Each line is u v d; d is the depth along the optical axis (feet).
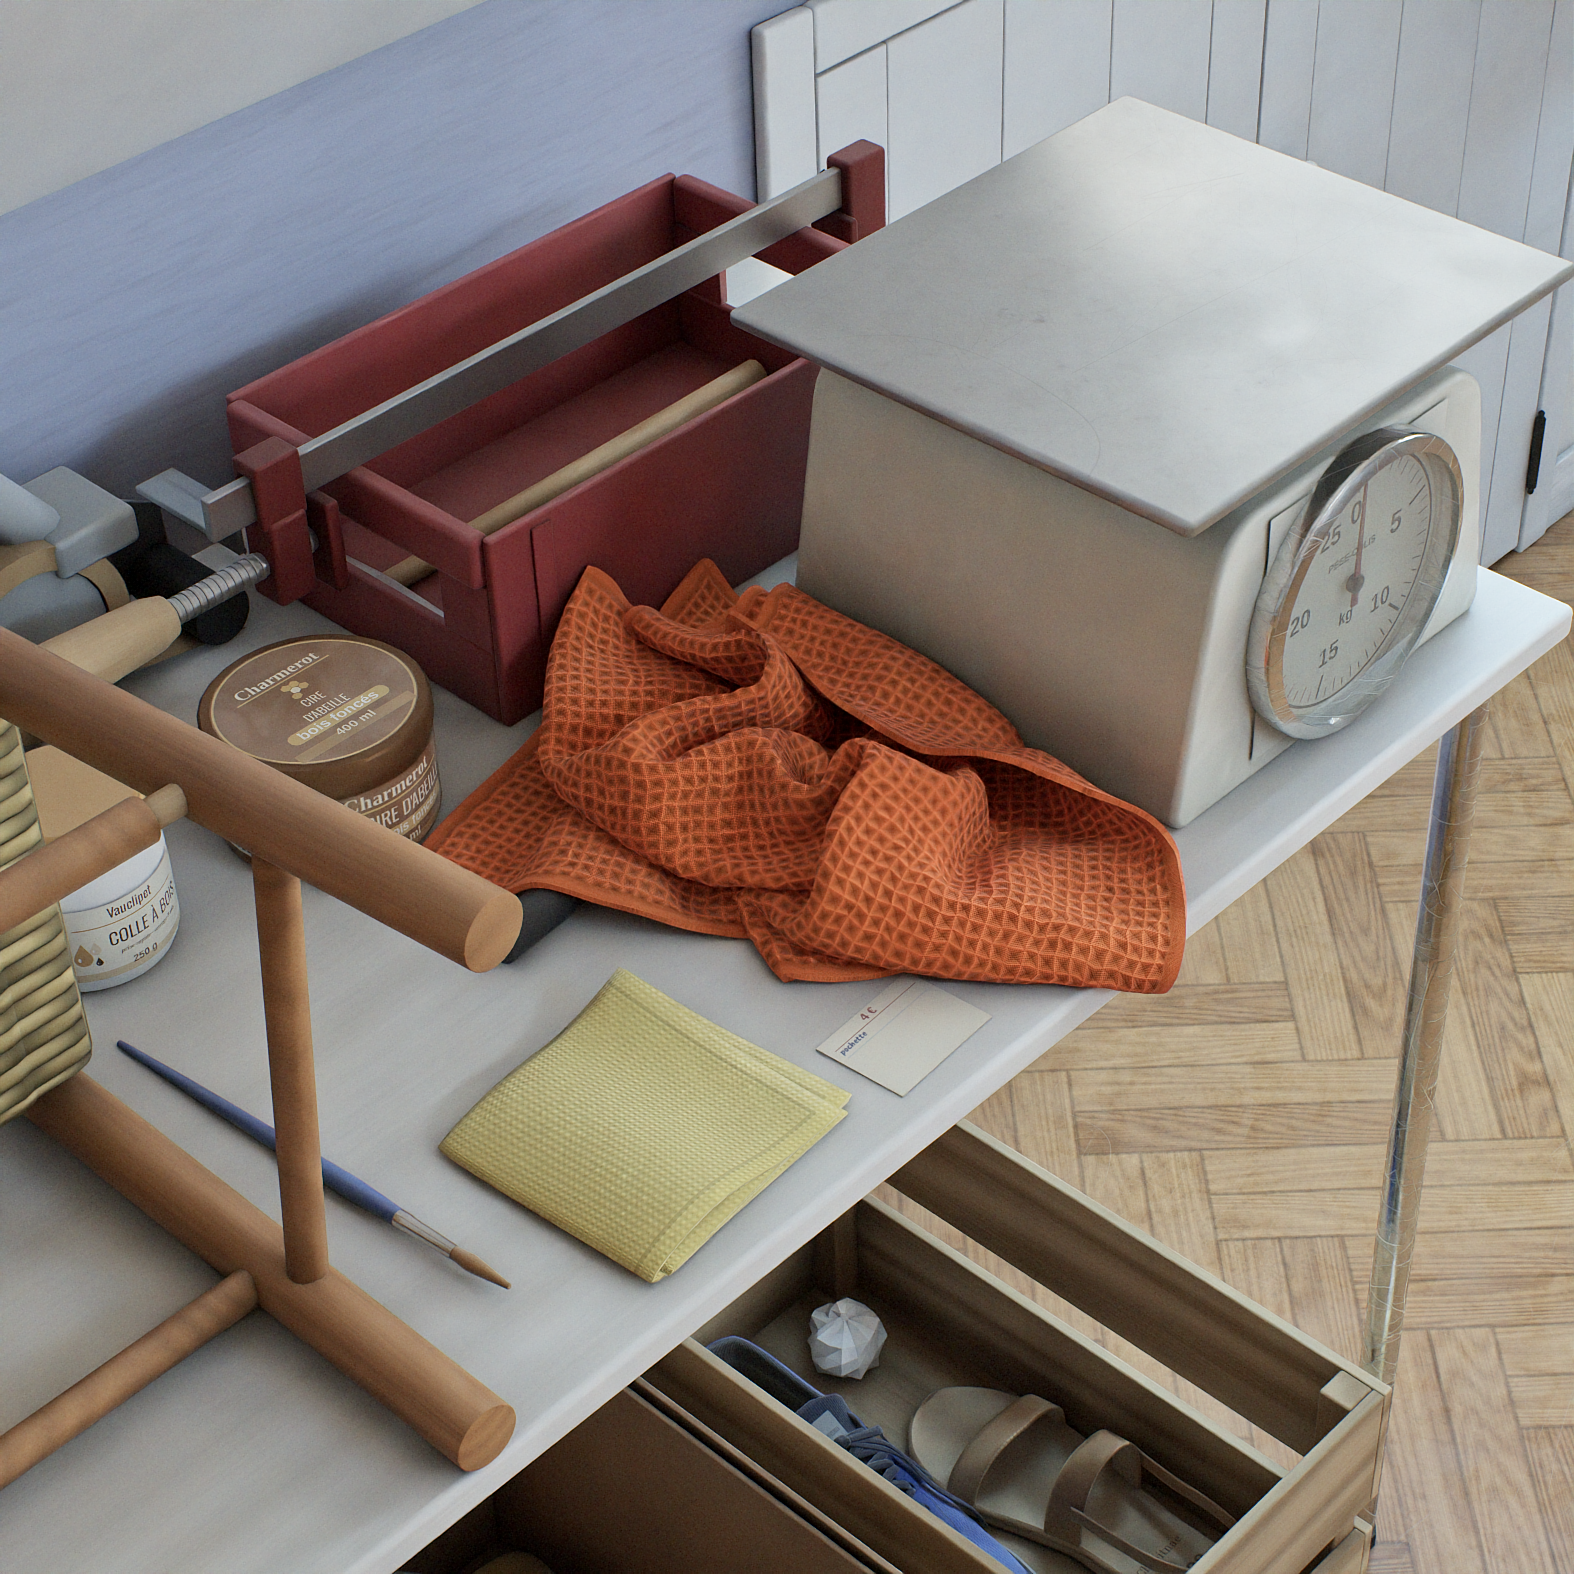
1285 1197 7.172
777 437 4.937
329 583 4.741
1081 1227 6.231
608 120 5.594
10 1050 3.898
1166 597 4.350
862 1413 6.681
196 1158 4.061
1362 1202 7.152
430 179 5.333
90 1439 3.701
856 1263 6.913
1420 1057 5.509
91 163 4.736
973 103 6.308
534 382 5.370
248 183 5.040
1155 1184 7.216
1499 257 4.582
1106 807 4.442
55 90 4.267
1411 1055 5.516
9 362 4.839
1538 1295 6.918
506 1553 6.253
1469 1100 7.399
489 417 5.325
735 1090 4.097
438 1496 3.621
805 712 4.545
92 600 4.722
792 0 5.820
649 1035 4.171
